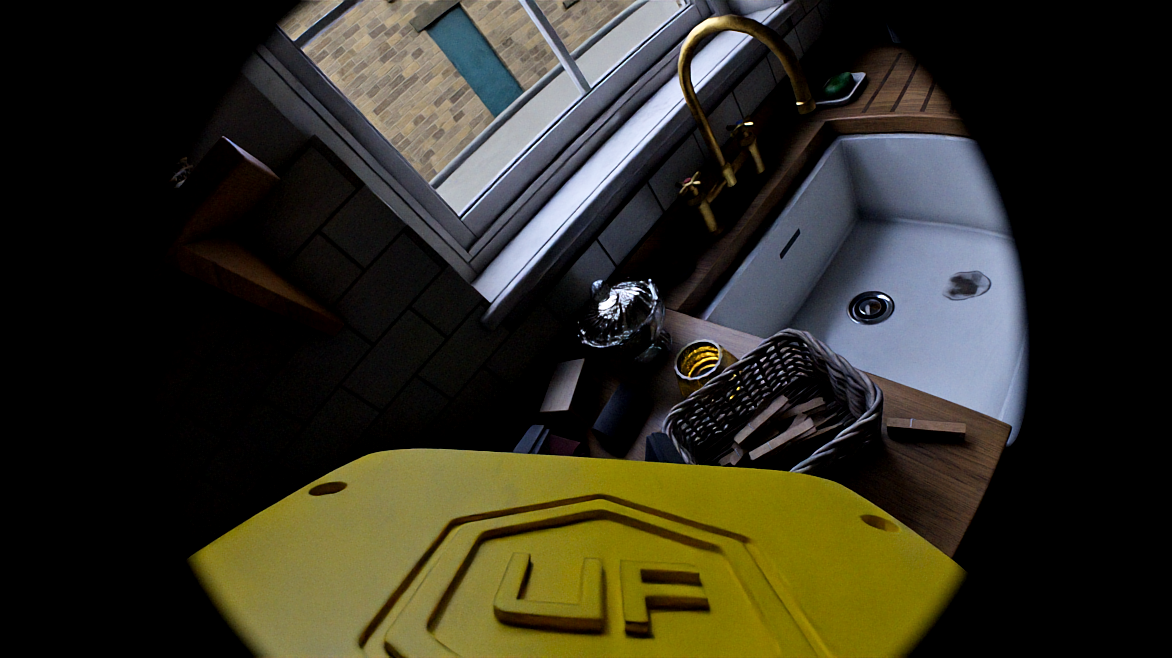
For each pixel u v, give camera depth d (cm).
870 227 84.6
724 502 5.7
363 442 58.8
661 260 78.8
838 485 6.6
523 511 5.2
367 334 54.7
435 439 65.2
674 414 45.0
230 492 49.9
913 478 34.1
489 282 70.3
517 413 71.3
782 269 77.2
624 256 74.8
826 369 41.3
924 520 31.5
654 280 77.7
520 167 75.9
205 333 43.4
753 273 72.5
